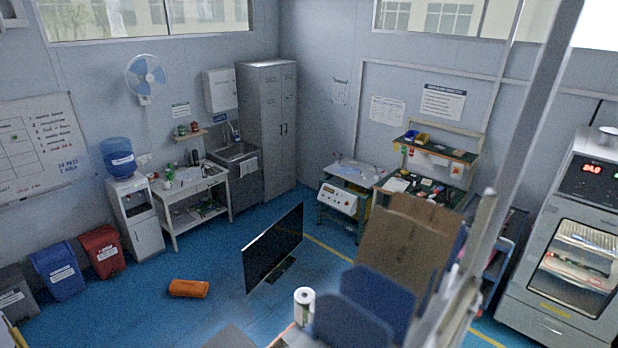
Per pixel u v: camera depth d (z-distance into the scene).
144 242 3.315
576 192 2.028
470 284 1.123
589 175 1.950
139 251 3.305
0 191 2.519
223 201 4.102
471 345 2.651
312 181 4.817
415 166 3.538
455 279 1.122
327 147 4.367
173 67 3.284
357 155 4.077
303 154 4.733
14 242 2.721
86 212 3.108
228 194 3.842
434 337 1.303
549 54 0.802
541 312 2.462
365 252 0.982
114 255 3.142
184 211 3.876
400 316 0.842
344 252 3.631
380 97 3.564
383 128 3.685
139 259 3.337
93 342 2.573
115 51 2.829
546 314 2.446
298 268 3.391
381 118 3.652
